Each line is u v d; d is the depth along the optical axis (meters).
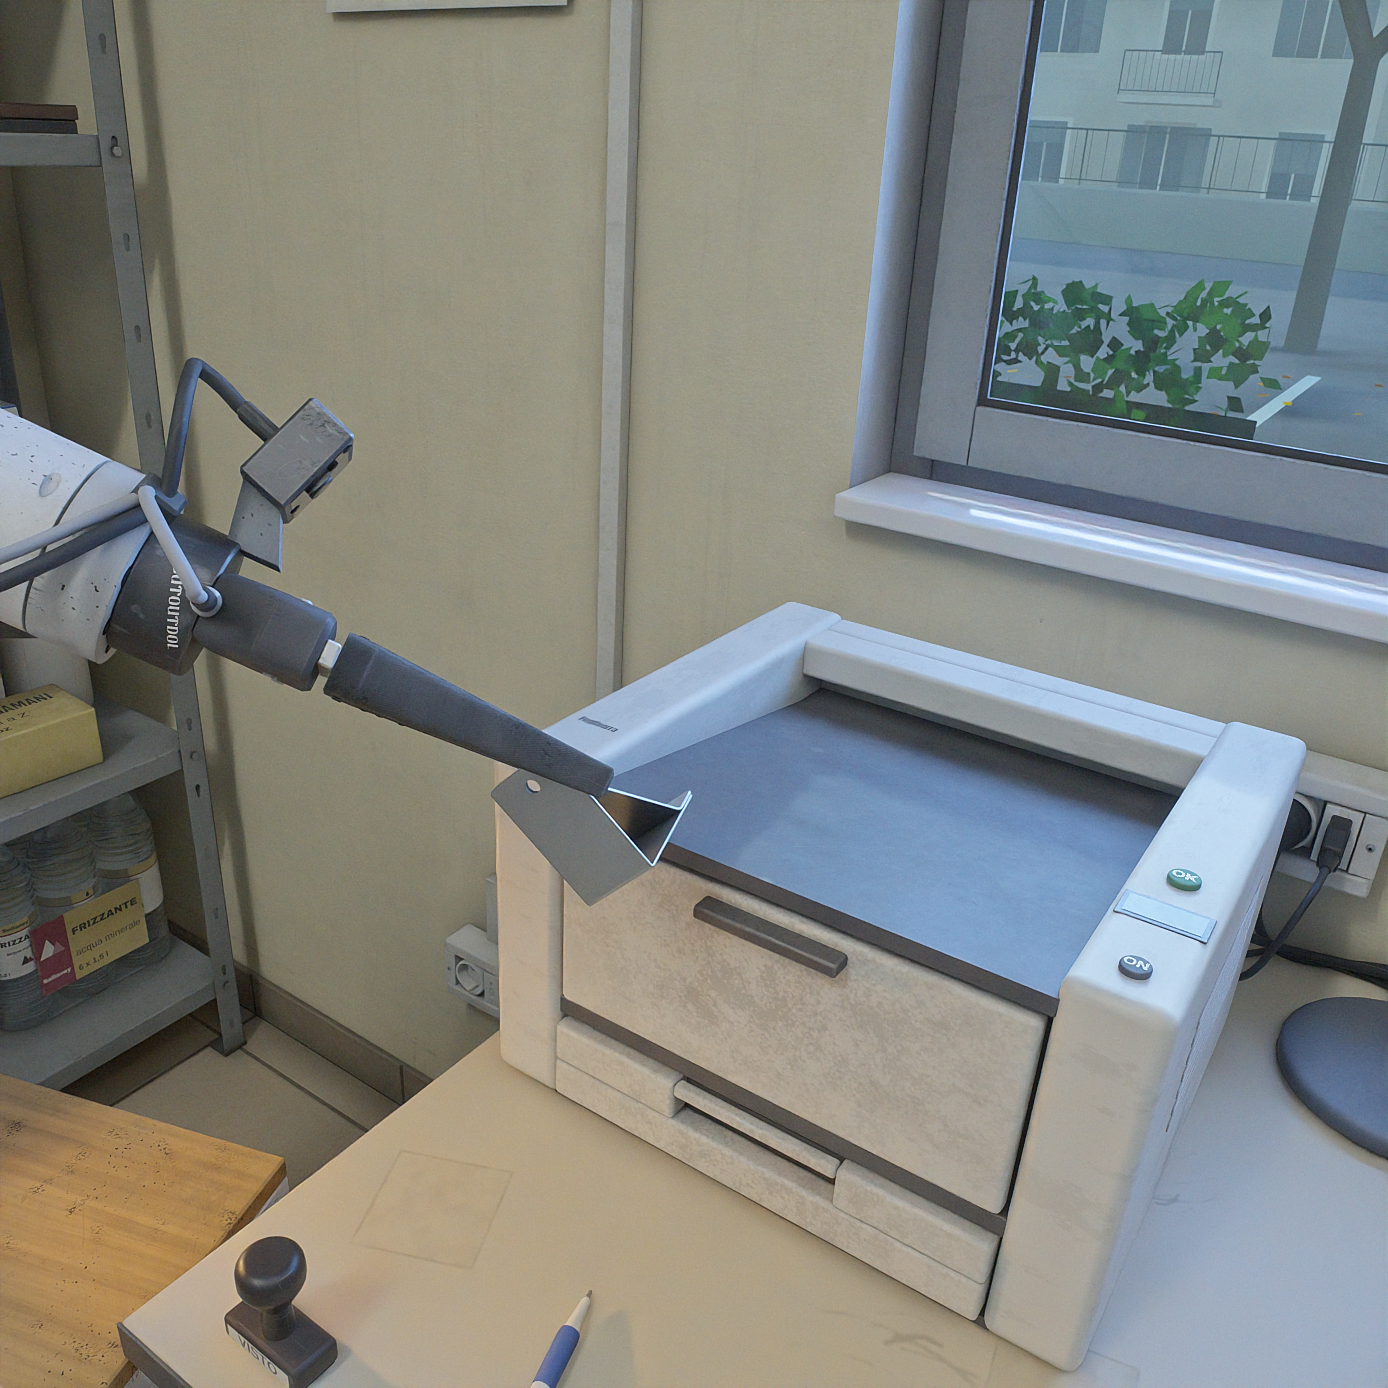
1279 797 0.657
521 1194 0.662
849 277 0.943
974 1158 0.556
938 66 0.925
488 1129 0.705
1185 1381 0.575
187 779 1.594
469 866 1.457
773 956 0.586
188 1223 0.708
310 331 1.312
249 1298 0.530
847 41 0.883
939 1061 0.549
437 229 1.164
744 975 0.601
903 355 1.018
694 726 0.739
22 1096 0.792
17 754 1.433
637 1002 0.654
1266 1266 0.639
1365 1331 0.604
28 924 1.566
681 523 1.112
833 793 0.695
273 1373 0.549
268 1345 0.551
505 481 1.220
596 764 0.512
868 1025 0.566
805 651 0.841
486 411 1.204
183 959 1.773
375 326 1.254
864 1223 0.607
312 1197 0.652
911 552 0.990
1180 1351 0.590
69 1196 0.720
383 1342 0.575
